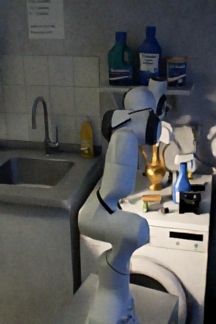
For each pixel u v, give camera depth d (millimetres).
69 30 2341
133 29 2255
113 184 1411
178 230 1890
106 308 1472
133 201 2078
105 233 1420
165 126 2001
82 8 2286
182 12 2170
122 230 1392
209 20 2150
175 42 2224
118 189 1409
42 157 2466
